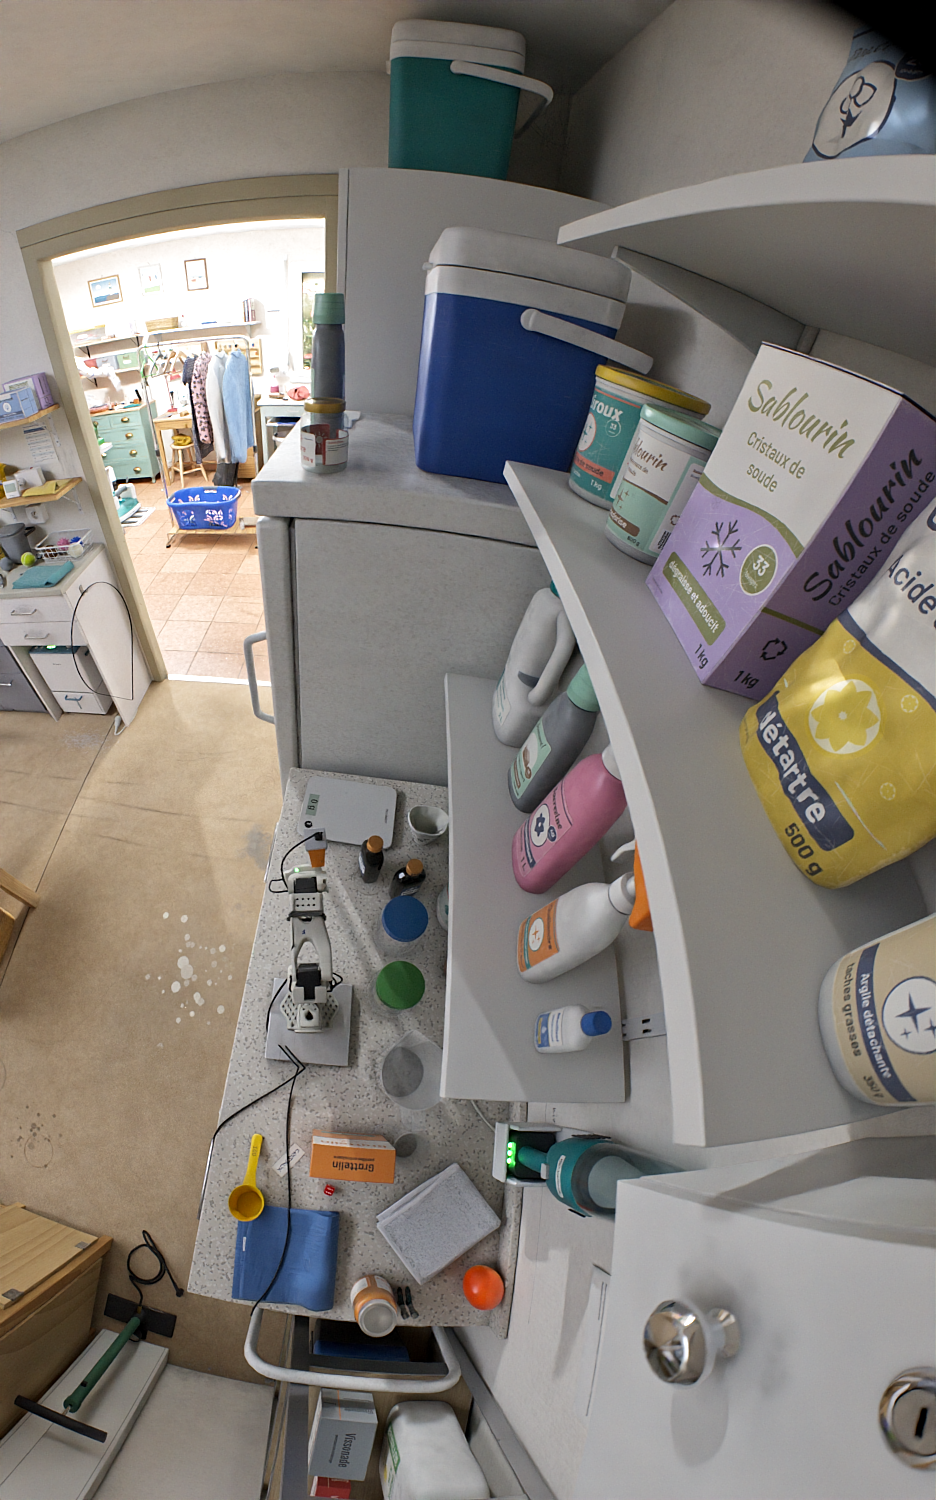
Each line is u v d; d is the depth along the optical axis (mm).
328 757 1106
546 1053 453
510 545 578
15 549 1659
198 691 2501
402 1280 578
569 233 211
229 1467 579
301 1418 387
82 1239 1097
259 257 2557
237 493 3161
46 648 2015
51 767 2238
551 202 389
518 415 480
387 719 956
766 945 155
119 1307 1061
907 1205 61
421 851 1002
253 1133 715
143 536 3600
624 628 269
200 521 3280
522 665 624
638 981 481
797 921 160
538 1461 273
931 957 87
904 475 95
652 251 171
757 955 153
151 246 2443
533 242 288
